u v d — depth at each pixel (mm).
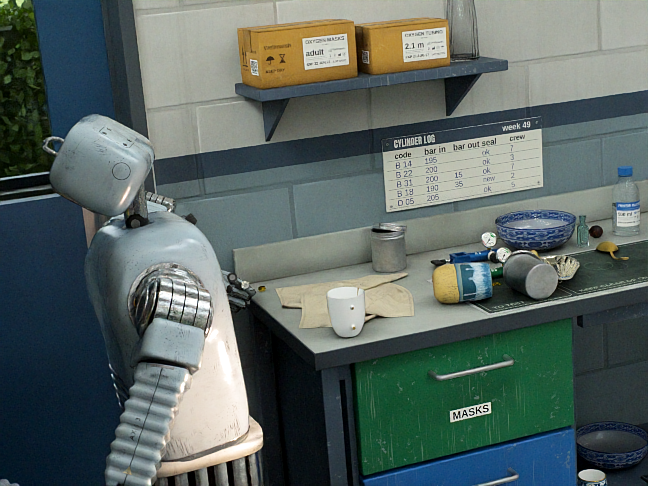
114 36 2717
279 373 2883
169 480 1876
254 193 2834
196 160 2765
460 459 2535
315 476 2733
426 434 2490
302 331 2467
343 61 2651
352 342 2375
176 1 2668
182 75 2708
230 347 1833
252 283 2844
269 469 2928
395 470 2495
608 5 3067
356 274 2849
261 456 2992
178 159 2748
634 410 3385
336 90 2636
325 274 2871
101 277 1819
